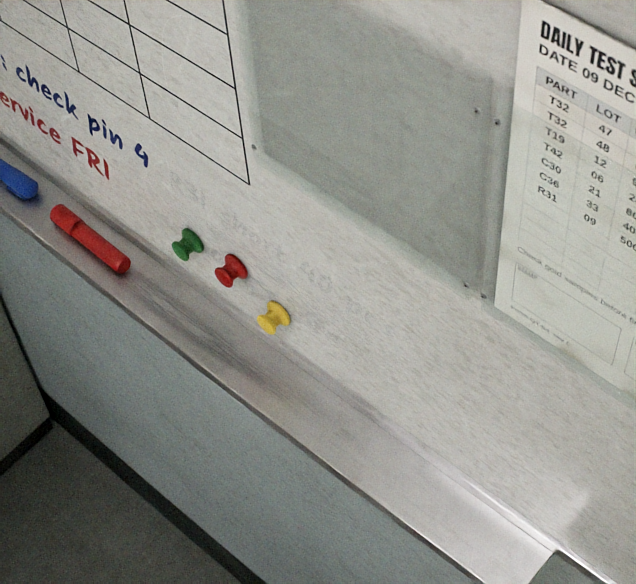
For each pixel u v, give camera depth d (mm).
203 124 1060
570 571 1160
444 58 766
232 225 1153
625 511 975
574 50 668
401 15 767
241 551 1998
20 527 2234
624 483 947
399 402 1146
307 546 1715
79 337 1850
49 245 1346
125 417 1962
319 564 1732
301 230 1060
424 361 1056
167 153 1152
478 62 744
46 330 1967
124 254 1323
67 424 2315
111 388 1908
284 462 1544
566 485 1018
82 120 1248
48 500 2267
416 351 1054
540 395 953
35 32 1189
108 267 1335
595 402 902
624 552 1021
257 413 1212
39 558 2194
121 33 1058
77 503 2260
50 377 2162
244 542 1946
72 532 2224
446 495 1149
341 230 1009
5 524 2239
